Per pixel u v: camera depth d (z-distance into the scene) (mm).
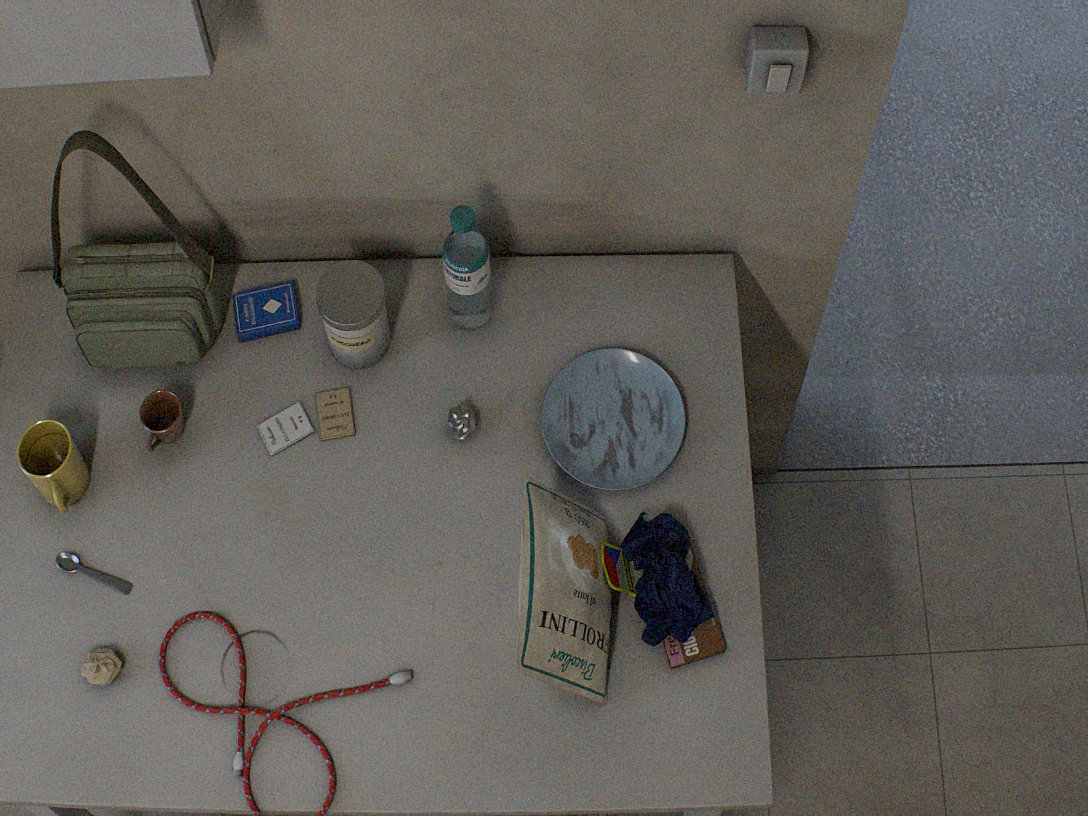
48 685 1813
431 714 1801
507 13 1685
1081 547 2683
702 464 1949
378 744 1784
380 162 1926
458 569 1886
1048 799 2470
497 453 1958
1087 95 3165
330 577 1881
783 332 2317
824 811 2472
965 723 2537
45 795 1749
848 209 2030
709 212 2035
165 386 2005
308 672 1825
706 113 1848
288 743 1784
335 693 1805
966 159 3081
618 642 1841
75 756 1772
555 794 1756
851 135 1886
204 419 1982
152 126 1843
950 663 2587
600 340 2033
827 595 2649
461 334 2038
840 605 2640
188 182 1950
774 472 2758
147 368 2018
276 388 2003
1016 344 2878
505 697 1810
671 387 1983
